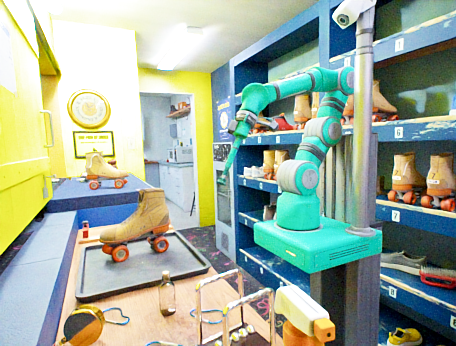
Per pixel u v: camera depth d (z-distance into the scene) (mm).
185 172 5162
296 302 302
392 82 1650
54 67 2128
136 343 559
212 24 2456
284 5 2161
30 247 883
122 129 2552
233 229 2915
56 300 641
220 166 3090
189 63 3598
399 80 1612
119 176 1618
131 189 1572
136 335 583
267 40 2107
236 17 2336
